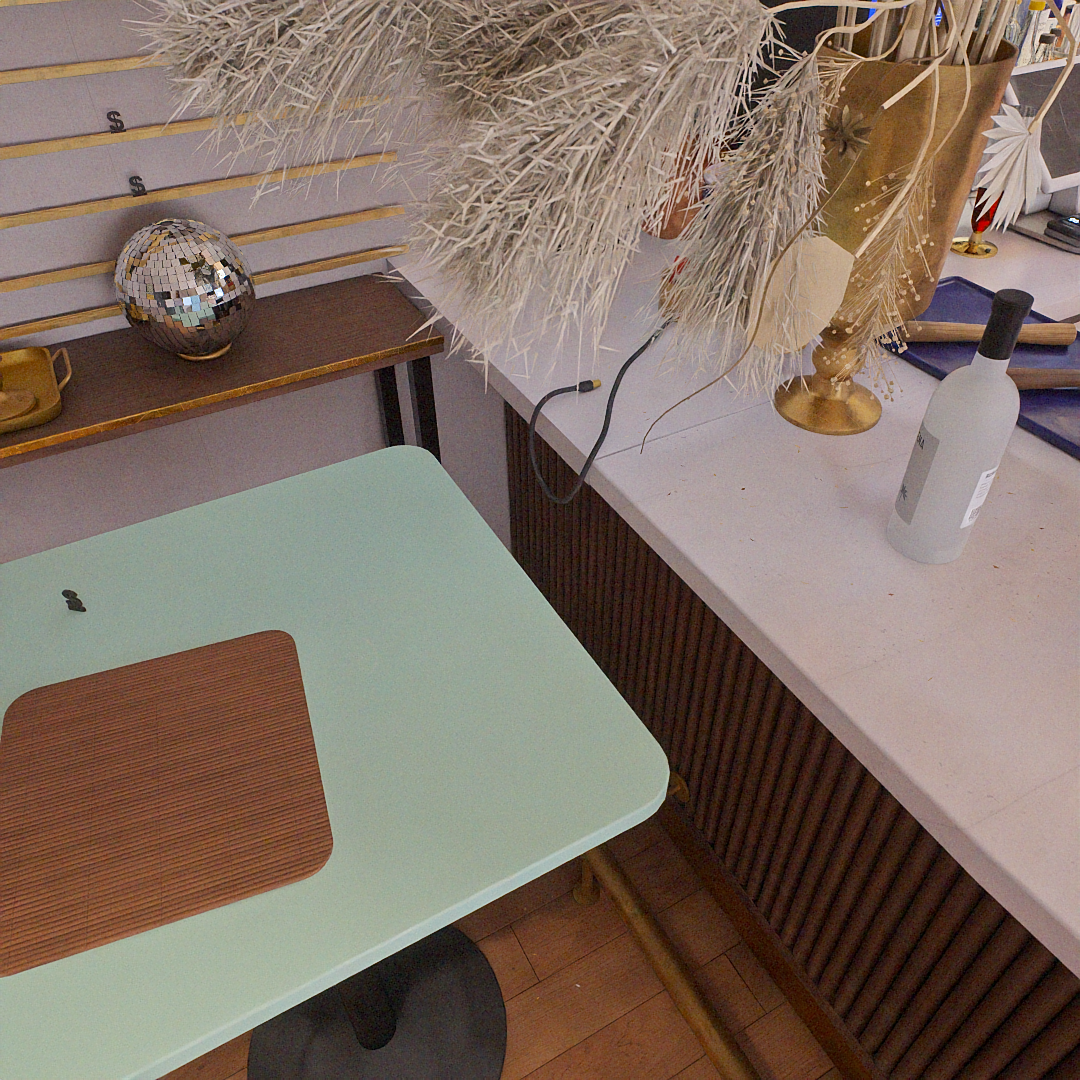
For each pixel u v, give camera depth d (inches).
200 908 27.78
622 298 55.16
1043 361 48.20
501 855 29.30
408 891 28.36
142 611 38.12
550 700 34.27
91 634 37.10
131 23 45.55
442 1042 59.86
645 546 58.60
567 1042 60.73
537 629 37.18
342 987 52.19
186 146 50.12
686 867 70.53
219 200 52.67
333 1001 61.86
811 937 55.81
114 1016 25.51
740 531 37.79
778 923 59.30
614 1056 60.05
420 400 56.65
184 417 48.11
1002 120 28.56
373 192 57.01
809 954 57.40
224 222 53.54
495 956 65.26
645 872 70.22
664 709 64.91
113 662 35.90
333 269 58.70
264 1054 59.69
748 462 41.65
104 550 41.21
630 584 62.52
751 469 41.22
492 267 22.35
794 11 55.74
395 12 25.01
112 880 28.51
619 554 62.28
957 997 44.03
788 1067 59.46
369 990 53.23
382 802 30.86
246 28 23.74
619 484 40.39
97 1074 24.35
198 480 62.89
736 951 65.41
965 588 35.02
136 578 39.73
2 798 30.87
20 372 49.83
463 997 62.27
